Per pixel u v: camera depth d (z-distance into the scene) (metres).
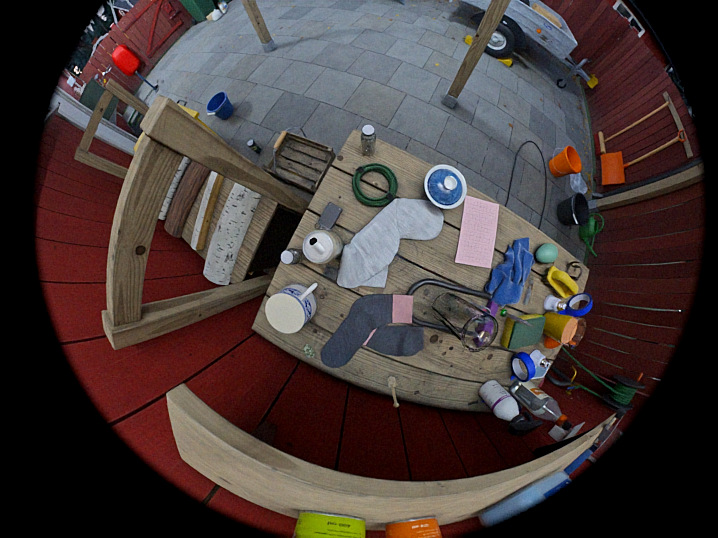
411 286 0.444
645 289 0.397
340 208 0.458
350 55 1.597
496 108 1.513
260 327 0.424
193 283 0.438
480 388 0.386
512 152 1.442
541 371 0.364
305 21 1.735
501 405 0.278
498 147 1.446
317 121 1.470
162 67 1.793
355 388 0.404
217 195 0.554
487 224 0.463
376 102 1.498
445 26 1.723
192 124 0.163
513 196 1.382
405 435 0.264
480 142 1.450
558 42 0.979
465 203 0.470
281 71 1.575
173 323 0.213
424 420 0.330
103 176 0.350
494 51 1.557
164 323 0.189
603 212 1.171
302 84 1.538
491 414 0.370
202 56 1.718
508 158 1.432
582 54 1.298
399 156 0.493
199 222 0.493
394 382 0.380
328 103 1.498
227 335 0.354
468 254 0.452
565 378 0.414
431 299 0.439
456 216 0.470
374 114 1.479
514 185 1.395
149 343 0.160
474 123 1.478
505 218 0.469
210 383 0.197
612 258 0.901
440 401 0.387
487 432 0.274
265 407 0.222
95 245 0.167
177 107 0.131
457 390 0.392
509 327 0.399
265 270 0.762
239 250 0.533
